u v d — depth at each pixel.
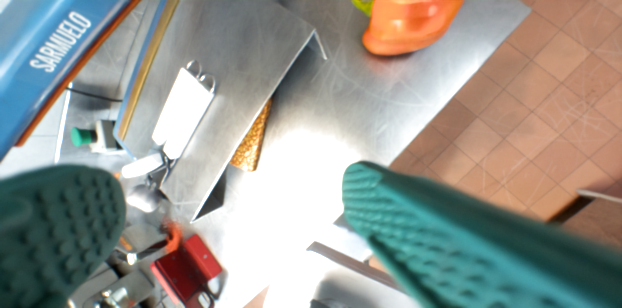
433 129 0.961
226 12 0.175
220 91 0.189
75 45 0.139
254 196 0.270
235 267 0.303
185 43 0.195
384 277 0.432
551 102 0.789
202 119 0.200
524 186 0.865
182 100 0.191
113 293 0.335
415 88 0.193
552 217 0.842
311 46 0.207
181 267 0.313
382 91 0.203
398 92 0.199
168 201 0.331
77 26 0.132
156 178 0.222
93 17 0.136
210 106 0.195
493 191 0.911
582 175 0.784
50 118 0.287
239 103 0.184
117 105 0.344
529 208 0.869
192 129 0.200
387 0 0.134
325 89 0.221
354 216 0.067
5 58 0.114
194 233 0.321
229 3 0.173
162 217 0.343
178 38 0.197
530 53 0.788
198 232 0.318
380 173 0.054
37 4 0.114
